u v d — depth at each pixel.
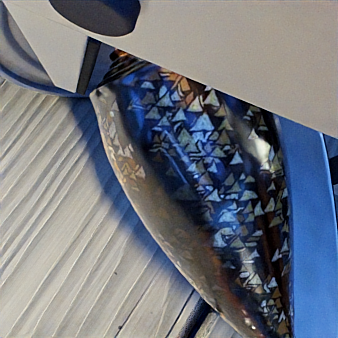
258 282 0.142
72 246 0.216
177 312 0.215
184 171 0.129
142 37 0.051
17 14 0.114
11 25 0.187
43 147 0.227
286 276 0.146
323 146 0.150
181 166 0.129
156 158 0.129
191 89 0.126
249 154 0.131
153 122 0.127
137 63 0.128
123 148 0.133
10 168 0.222
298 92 0.052
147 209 0.137
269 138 0.135
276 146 0.137
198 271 0.142
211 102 0.127
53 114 0.232
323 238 0.160
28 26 0.118
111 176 0.228
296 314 0.168
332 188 0.152
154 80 0.126
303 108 0.055
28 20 0.115
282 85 0.052
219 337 0.214
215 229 0.134
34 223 0.216
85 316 0.208
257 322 0.148
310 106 0.054
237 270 0.139
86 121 0.234
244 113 0.130
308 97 0.052
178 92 0.126
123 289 0.214
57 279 0.211
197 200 0.131
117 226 0.221
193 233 0.135
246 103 0.131
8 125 0.227
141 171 0.132
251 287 0.142
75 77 0.138
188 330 0.216
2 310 0.204
